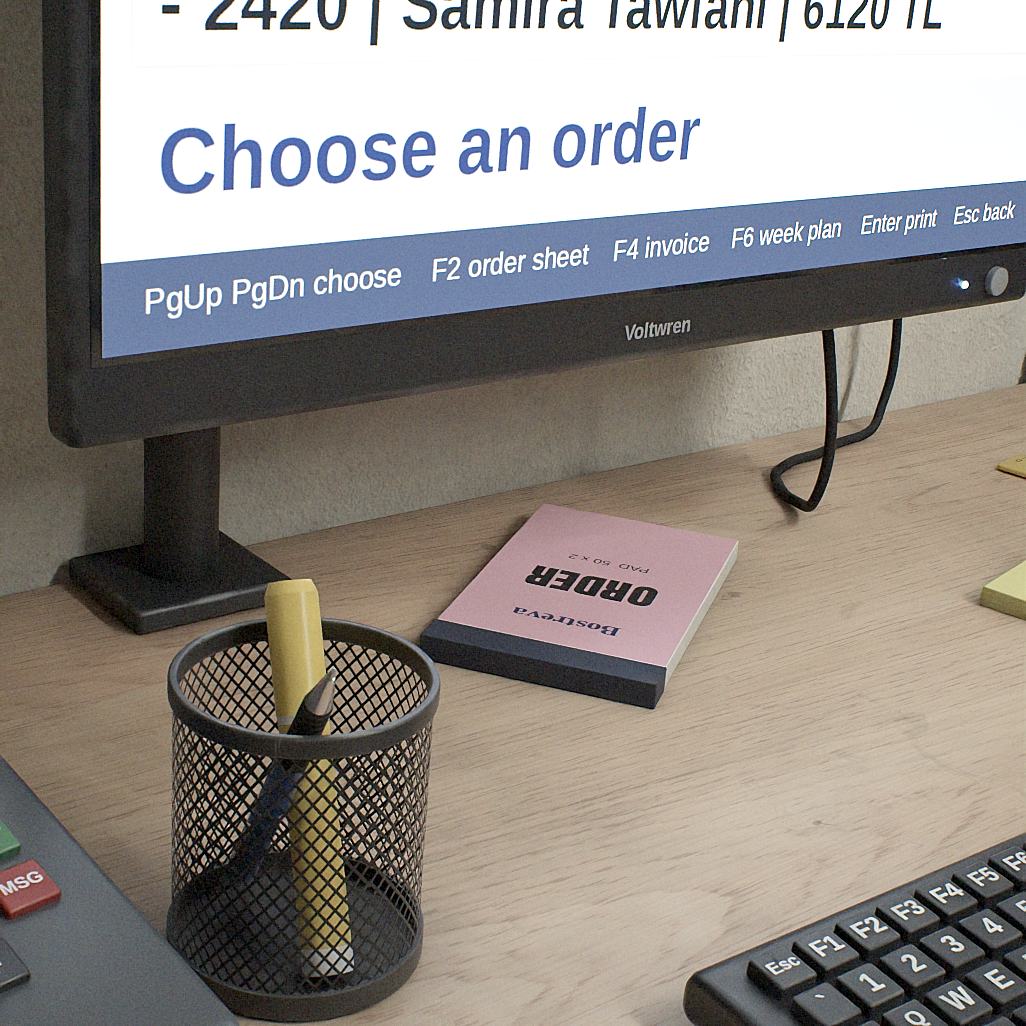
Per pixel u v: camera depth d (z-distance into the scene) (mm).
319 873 508
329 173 627
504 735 704
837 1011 513
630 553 863
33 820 534
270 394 644
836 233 812
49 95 565
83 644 749
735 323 791
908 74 807
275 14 592
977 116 850
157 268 596
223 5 579
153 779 650
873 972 531
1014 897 576
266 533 878
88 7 550
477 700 730
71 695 706
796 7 747
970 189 865
